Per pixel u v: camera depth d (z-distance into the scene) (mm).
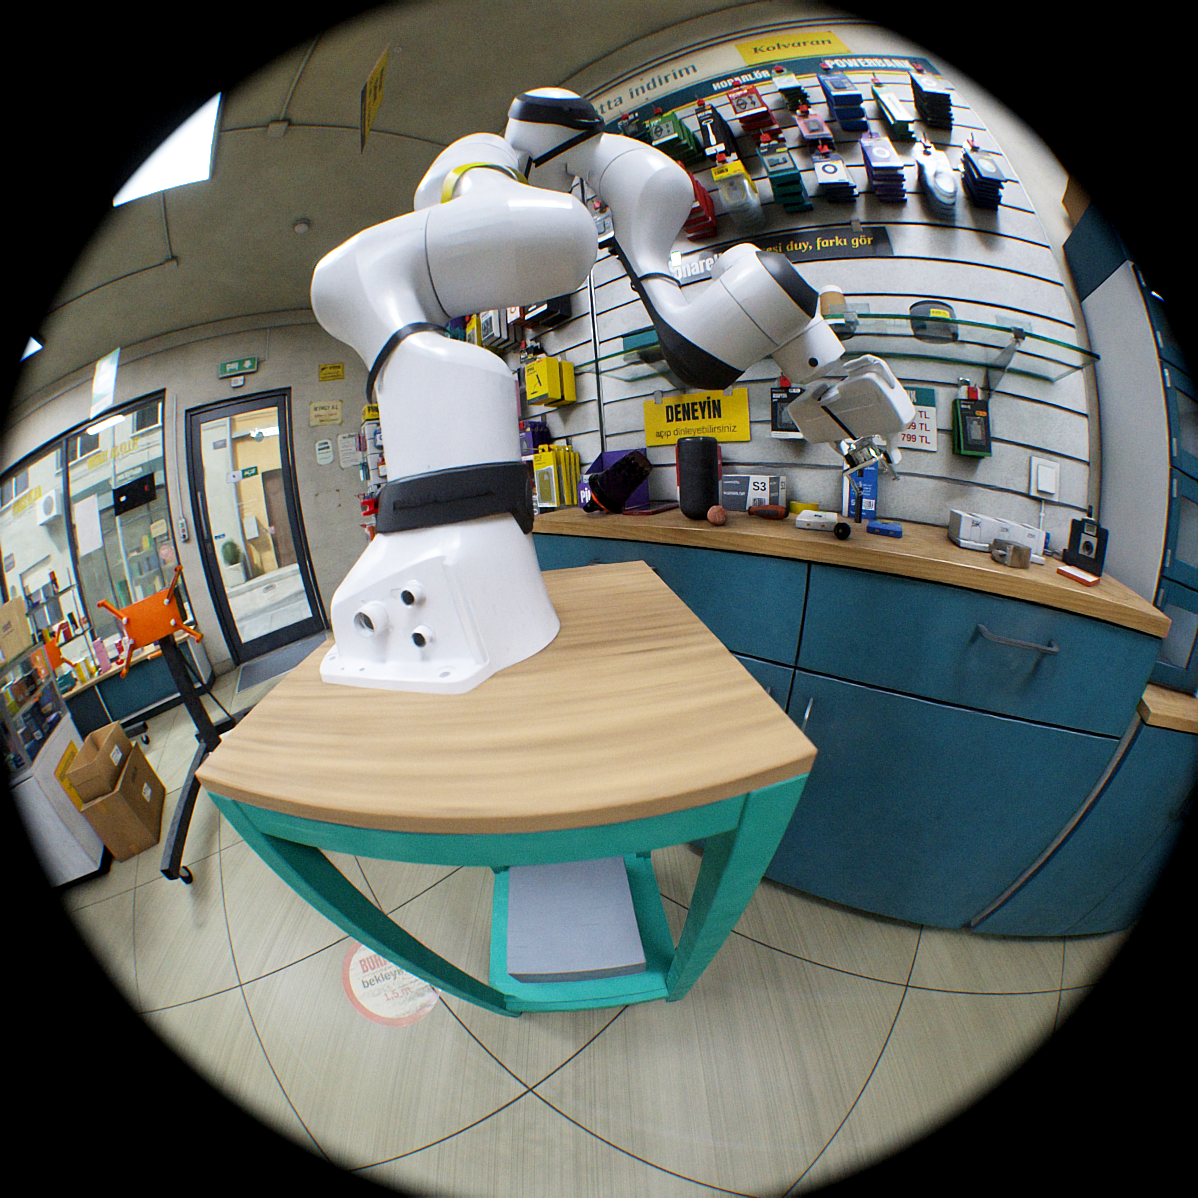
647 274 297
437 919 612
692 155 451
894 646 377
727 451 797
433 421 197
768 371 661
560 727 184
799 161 334
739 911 211
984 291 247
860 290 445
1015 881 216
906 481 544
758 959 483
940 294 328
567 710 198
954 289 298
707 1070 241
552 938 444
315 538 2338
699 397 788
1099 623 138
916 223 268
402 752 162
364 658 242
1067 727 182
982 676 289
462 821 128
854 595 402
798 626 470
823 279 485
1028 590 223
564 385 985
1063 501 282
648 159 199
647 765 153
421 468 206
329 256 140
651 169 205
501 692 218
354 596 224
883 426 295
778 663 514
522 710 200
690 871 764
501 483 230
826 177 294
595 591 392
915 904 370
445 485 208
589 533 678
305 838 130
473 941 569
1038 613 217
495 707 203
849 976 356
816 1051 208
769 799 151
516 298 215
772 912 595
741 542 488
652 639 274
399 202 972
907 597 352
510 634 249
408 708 201
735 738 163
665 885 733
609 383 944
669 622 301
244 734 154
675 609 327
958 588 300
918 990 226
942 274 299
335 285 151
